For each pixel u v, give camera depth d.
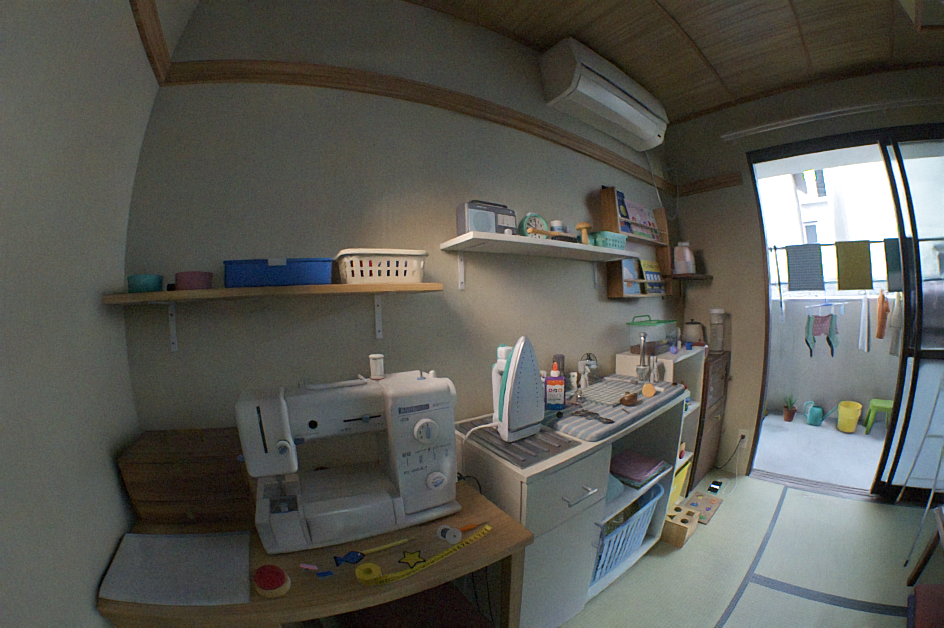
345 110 0.807
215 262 0.652
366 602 0.351
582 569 0.752
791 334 2.061
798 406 1.946
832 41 0.479
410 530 0.539
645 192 1.612
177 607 0.213
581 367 1.168
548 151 1.212
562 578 0.706
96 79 0.225
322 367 0.797
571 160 1.283
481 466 0.769
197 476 0.446
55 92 0.131
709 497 1.303
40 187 0.171
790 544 0.722
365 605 0.350
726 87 1.206
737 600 0.601
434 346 0.963
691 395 1.407
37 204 0.172
